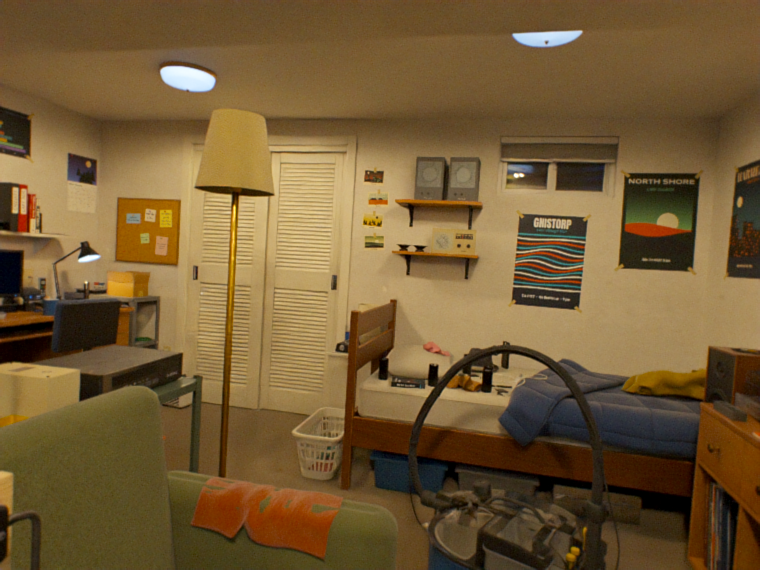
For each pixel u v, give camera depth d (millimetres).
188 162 3831
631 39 2081
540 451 2364
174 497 1276
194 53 2514
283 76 2764
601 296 3194
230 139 1405
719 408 1785
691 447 2171
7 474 459
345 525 1178
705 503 1896
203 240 3868
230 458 2895
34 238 3501
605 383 2709
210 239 3858
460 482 2532
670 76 2440
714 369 2064
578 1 1401
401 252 3260
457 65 2464
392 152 3476
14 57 2723
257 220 3754
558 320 3259
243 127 1418
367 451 3126
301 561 1195
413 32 1651
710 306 2967
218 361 3878
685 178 3063
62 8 1632
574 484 2492
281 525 1198
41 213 3387
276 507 1220
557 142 3231
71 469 962
